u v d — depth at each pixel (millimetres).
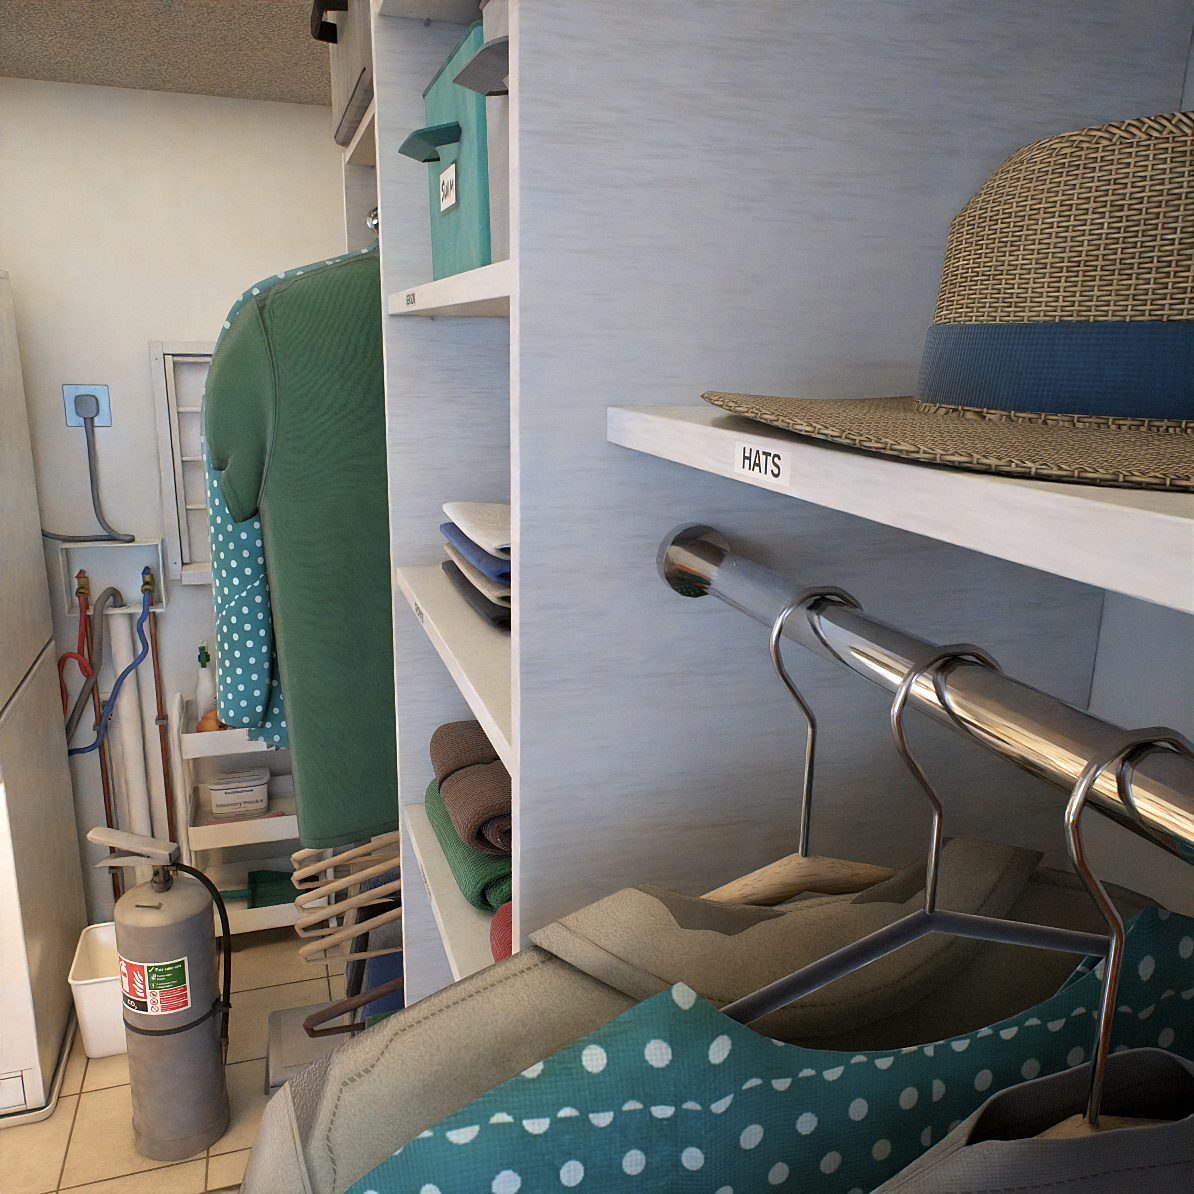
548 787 584
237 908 3132
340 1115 416
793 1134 370
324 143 2870
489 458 1096
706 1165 360
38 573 2712
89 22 2139
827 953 455
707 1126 358
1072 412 333
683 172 521
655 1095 352
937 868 376
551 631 561
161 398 2860
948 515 275
